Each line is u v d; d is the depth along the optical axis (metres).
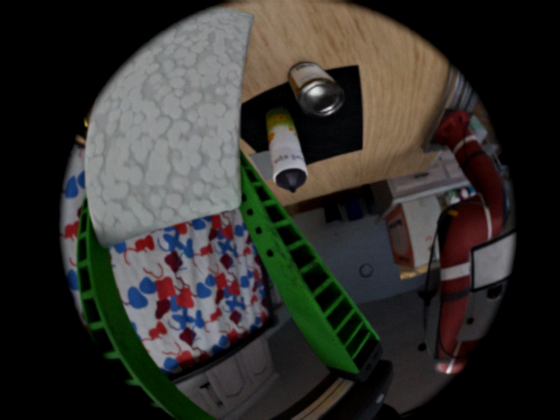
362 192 3.042
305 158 0.512
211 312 0.498
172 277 0.394
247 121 0.316
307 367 1.155
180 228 0.492
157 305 0.303
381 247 2.950
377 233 3.039
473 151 0.153
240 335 0.589
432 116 0.252
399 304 2.071
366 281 2.951
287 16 0.066
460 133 0.177
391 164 0.584
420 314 1.384
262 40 0.117
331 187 0.783
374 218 3.119
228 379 0.600
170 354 0.249
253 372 0.833
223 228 0.722
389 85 0.202
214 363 0.357
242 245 0.815
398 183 0.823
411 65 0.115
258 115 0.304
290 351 1.570
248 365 0.825
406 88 0.192
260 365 0.933
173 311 0.351
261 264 0.915
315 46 0.136
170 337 0.290
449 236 0.237
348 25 0.072
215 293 0.557
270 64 0.175
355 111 0.307
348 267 3.180
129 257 0.265
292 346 1.706
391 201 0.848
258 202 0.052
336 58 0.161
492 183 0.102
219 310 0.543
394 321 1.588
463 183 0.560
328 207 3.217
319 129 0.377
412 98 0.217
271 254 0.052
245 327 0.639
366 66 0.167
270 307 0.841
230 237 0.744
